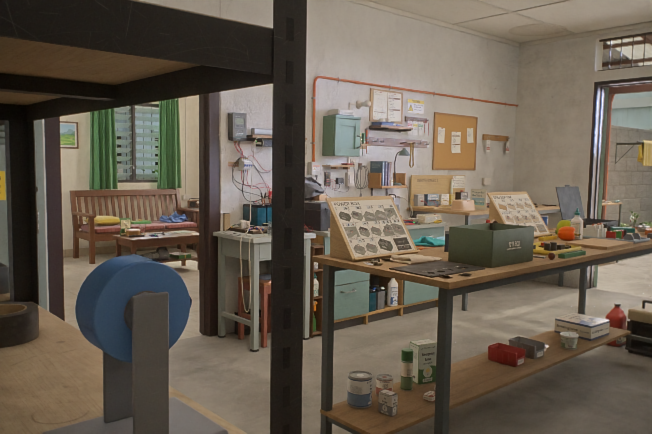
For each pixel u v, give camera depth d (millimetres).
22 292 1232
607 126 7930
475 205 5323
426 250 2653
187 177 8686
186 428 606
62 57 647
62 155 7508
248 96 4254
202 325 4244
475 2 4952
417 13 5330
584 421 2891
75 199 7531
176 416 635
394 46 5217
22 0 392
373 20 5022
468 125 6010
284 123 539
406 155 5085
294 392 572
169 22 461
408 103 5393
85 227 7348
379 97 5123
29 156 1217
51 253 3449
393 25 5188
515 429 2788
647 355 3942
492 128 6316
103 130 7712
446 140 5791
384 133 5219
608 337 3629
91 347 938
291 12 534
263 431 2723
